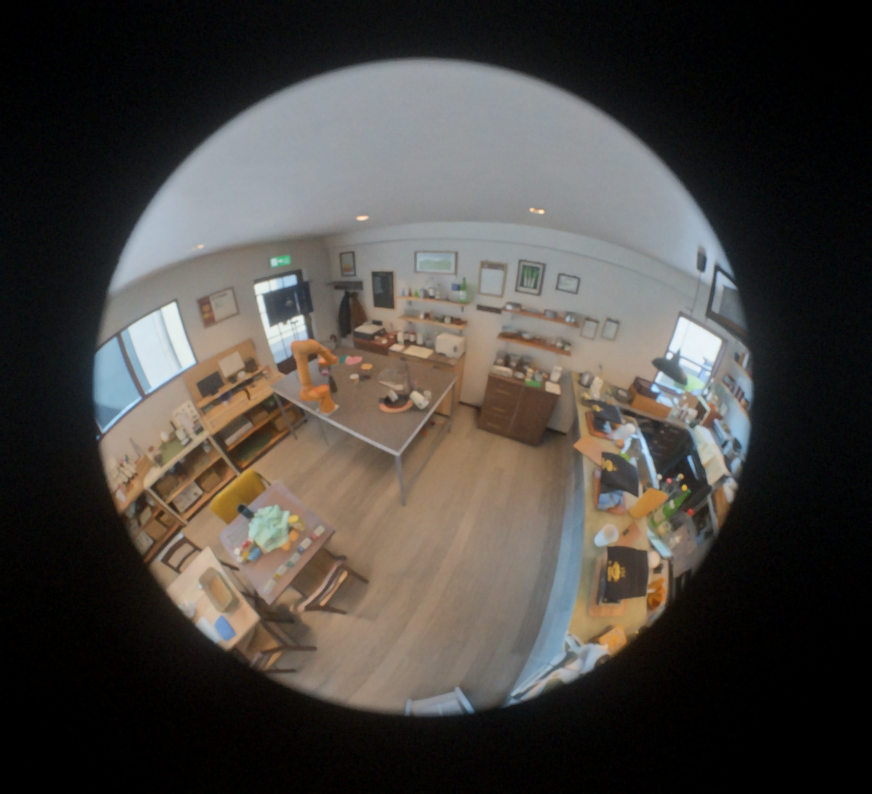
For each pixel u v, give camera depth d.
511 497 2.033
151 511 0.921
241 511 1.064
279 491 1.309
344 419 1.753
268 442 2.437
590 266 1.653
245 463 2.121
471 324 2.644
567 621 0.483
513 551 1.555
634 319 1.637
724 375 1.023
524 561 1.461
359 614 1.107
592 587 0.564
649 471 1.249
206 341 1.820
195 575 0.587
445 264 2.385
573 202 0.731
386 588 1.319
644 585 0.393
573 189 0.576
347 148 0.416
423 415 1.813
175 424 1.583
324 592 0.789
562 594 1.007
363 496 2.058
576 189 0.564
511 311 2.129
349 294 3.288
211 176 0.267
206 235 0.819
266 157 0.325
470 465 2.409
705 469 0.959
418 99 0.207
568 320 1.904
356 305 3.175
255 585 0.724
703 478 0.946
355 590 1.278
